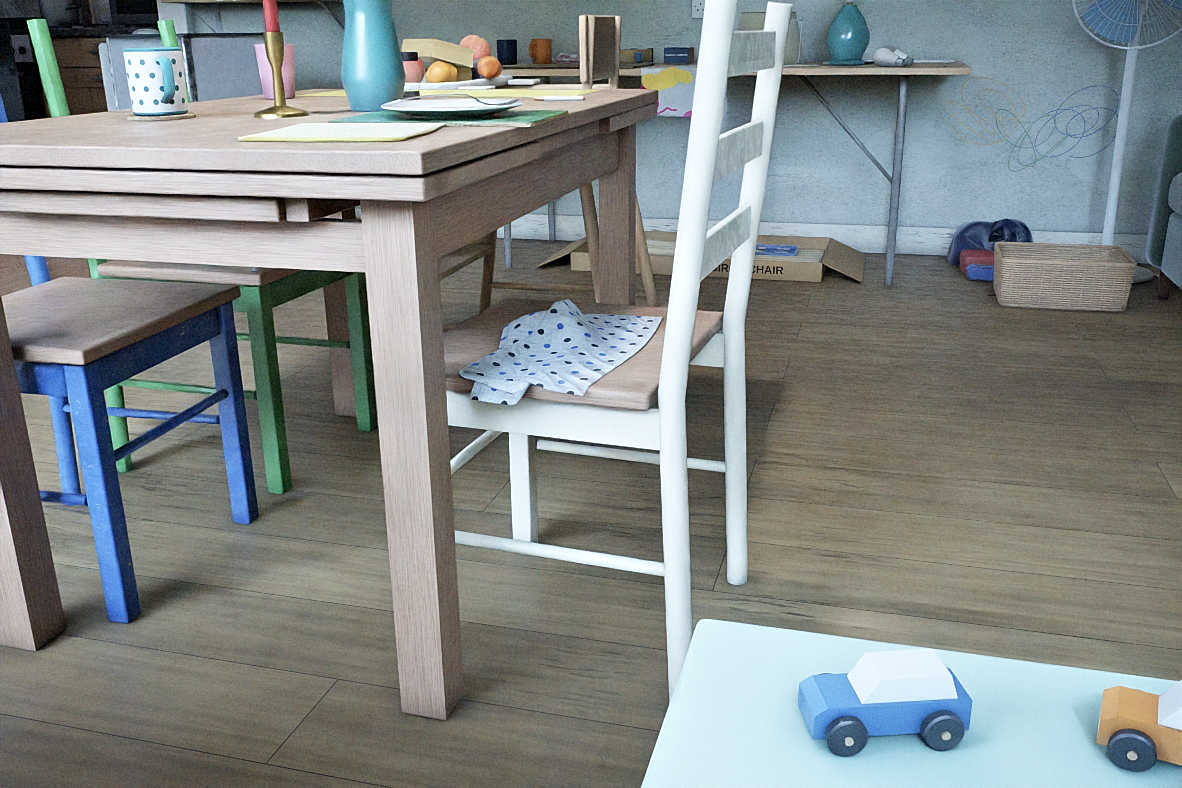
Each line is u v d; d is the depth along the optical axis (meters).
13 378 1.501
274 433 2.069
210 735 1.389
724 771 0.465
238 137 1.243
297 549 1.887
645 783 0.461
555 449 1.792
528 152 1.441
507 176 1.539
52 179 1.251
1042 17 3.861
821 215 4.298
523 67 3.750
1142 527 1.924
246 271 1.981
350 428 2.461
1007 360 2.889
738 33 1.238
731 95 4.246
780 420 2.472
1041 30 3.875
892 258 3.645
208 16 4.755
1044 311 3.375
